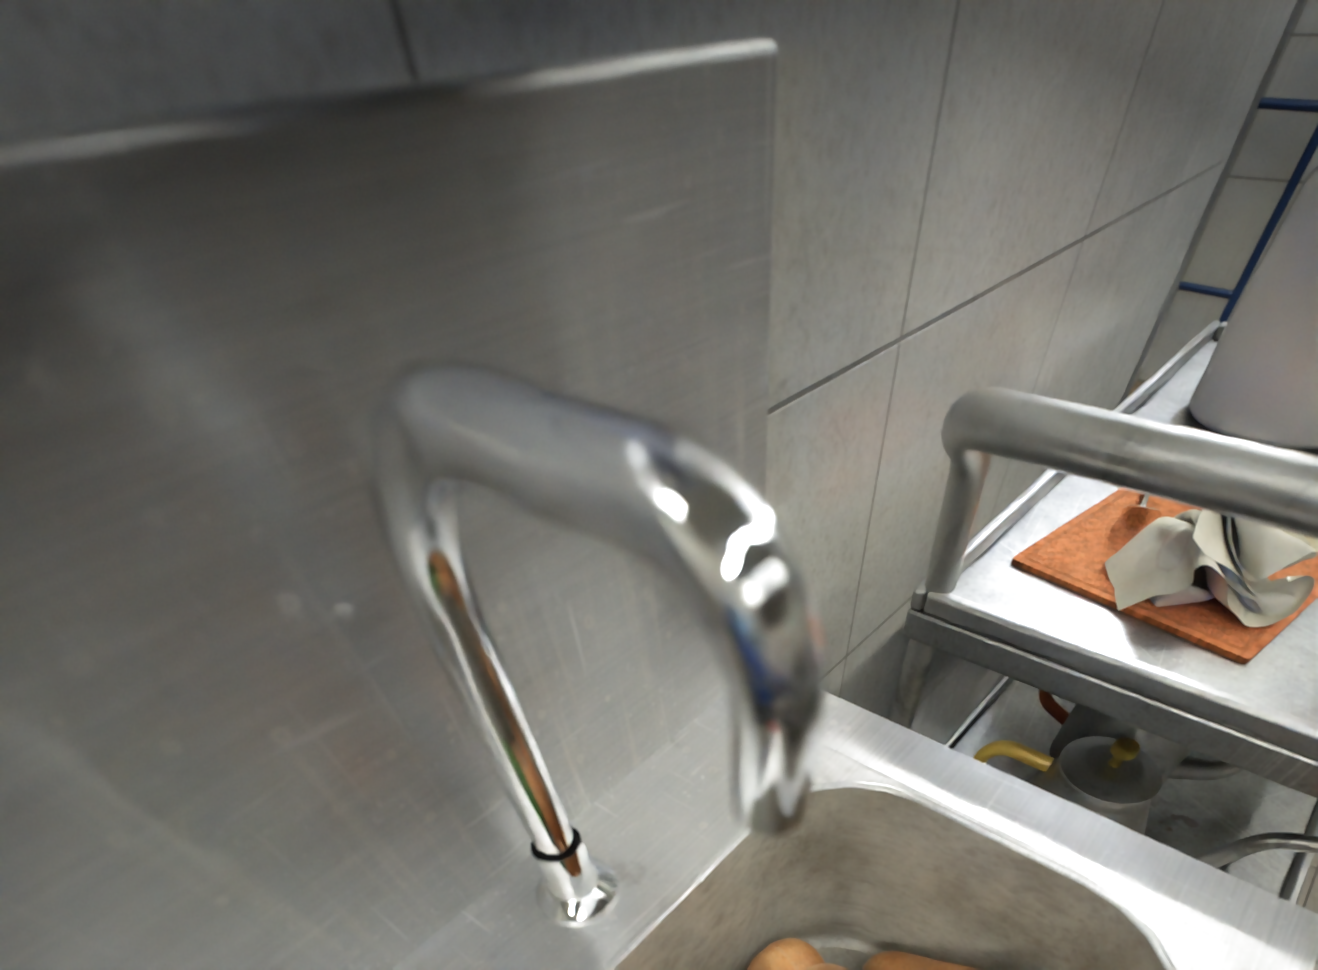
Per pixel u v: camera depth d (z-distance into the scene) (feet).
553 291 0.563
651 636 0.929
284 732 0.586
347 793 0.673
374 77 0.438
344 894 0.742
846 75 0.730
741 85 0.596
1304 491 0.794
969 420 0.972
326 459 0.498
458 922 0.917
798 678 0.308
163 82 0.372
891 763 1.076
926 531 1.645
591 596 0.794
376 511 0.431
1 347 0.351
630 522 0.282
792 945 1.163
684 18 0.568
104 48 0.351
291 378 0.455
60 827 0.491
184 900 0.598
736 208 0.662
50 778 0.470
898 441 1.279
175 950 0.617
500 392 0.300
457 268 0.498
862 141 0.799
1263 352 1.727
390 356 0.495
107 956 0.570
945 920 1.171
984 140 0.984
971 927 1.139
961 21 0.820
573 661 0.831
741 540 0.269
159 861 0.561
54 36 0.338
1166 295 2.193
